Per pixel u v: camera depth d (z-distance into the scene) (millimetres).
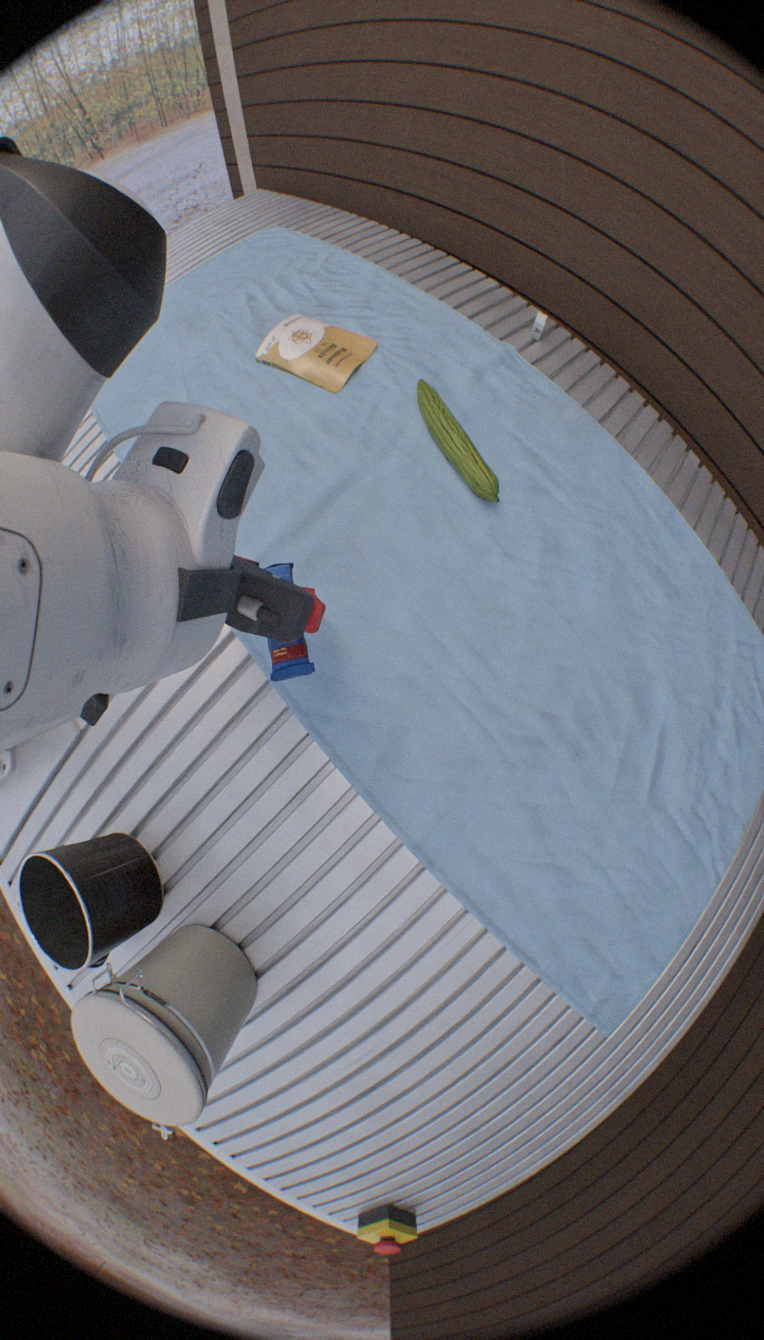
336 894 365
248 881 366
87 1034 161
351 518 446
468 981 352
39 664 80
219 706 404
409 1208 236
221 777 390
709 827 368
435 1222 218
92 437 489
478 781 389
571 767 391
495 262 611
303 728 401
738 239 218
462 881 367
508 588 432
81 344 89
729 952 323
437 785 388
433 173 498
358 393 490
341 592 430
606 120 209
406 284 553
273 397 490
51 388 91
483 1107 297
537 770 391
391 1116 295
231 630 422
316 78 345
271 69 327
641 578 437
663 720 400
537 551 442
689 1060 615
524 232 507
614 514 455
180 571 143
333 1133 291
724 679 409
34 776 369
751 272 242
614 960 338
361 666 413
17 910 335
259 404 488
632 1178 340
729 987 713
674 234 305
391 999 338
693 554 447
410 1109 298
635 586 435
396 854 374
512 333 538
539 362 528
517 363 509
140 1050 164
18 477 71
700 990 314
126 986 189
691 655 416
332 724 401
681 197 241
